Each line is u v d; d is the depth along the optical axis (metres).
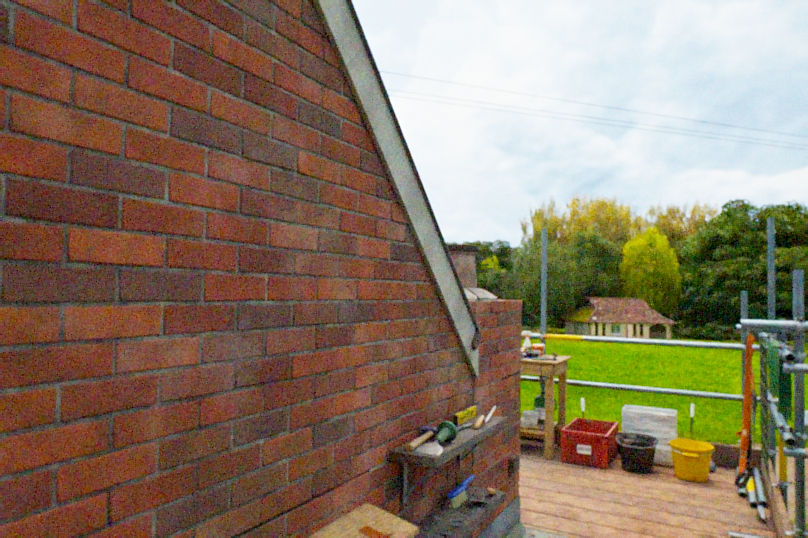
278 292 1.634
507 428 3.402
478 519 2.452
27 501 1.040
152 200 1.275
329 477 1.846
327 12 1.803
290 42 1.688
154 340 1.277
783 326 3.102
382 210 2.140
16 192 1.024
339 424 1.893
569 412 19.390
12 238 1.018
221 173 1.447
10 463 1.015
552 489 4.315
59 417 1.094
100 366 1.163
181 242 1.339
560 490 4.297
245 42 1.527
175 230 1.324
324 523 1.823
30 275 1.043
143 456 1.248
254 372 1.546
